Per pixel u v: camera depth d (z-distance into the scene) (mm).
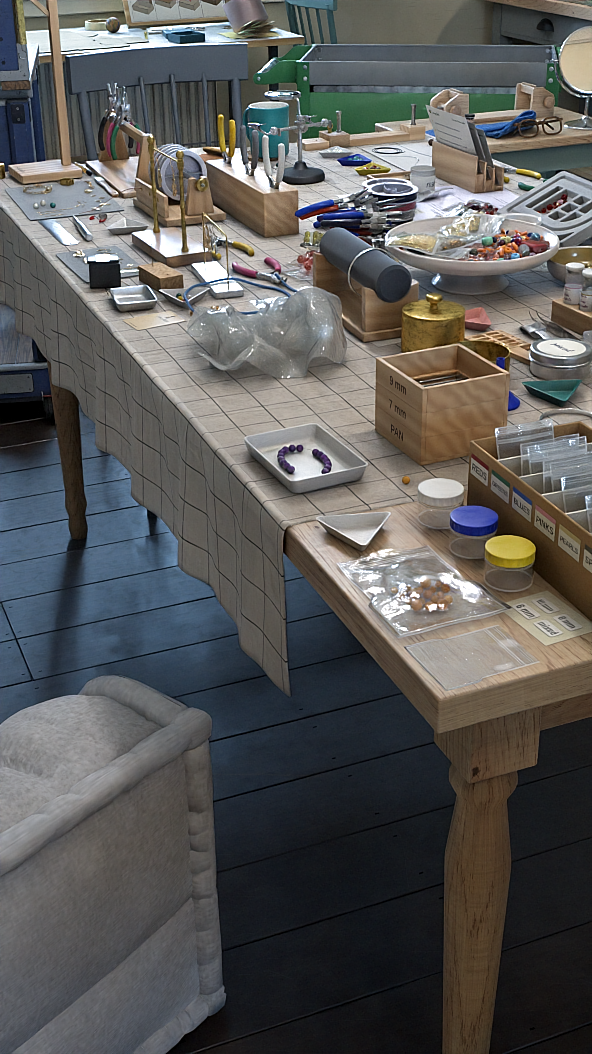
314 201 2312
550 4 4639
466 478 1308
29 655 2422
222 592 1452
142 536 2829
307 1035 1642
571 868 1900
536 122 3023
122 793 1419
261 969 1740
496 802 1166
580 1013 1665
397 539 1200
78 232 2154
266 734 2197
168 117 4764
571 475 1159
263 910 1836
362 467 1294
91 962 1435
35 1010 1377
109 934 1444
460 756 1141
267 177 2171
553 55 3639
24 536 2837
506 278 1894
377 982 1716
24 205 2311
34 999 1369
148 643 2452
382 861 1920
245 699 2287
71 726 1465
